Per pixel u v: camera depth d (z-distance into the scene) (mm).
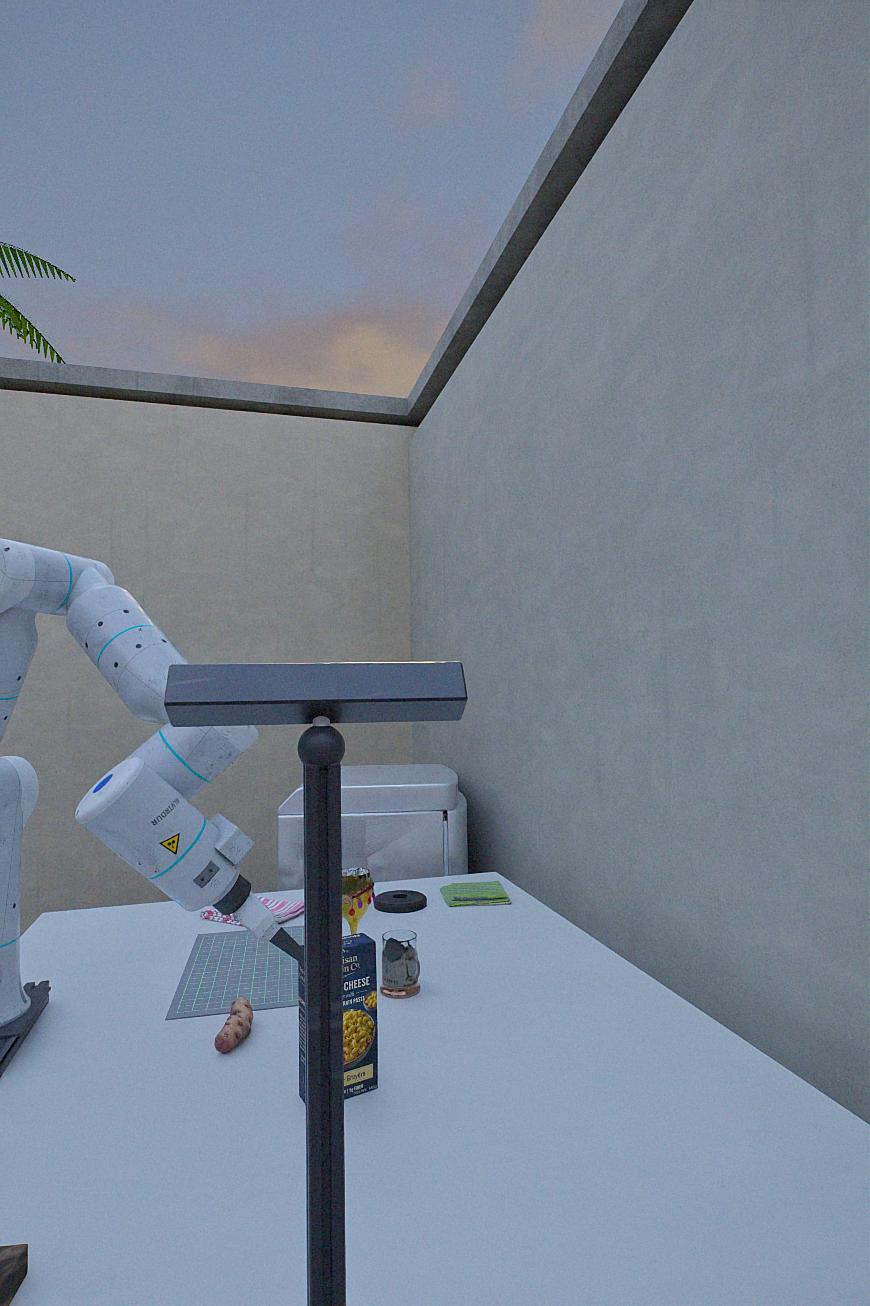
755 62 1256
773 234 1215
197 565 3556
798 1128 889
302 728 3653
